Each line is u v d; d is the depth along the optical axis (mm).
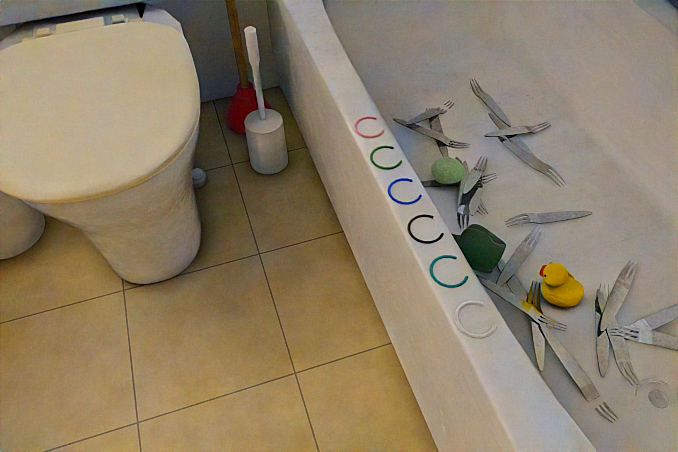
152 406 1050
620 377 945
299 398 1057
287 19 1166
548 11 1373
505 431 604
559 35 1361
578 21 1299
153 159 826
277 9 1310
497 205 1190
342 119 936
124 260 1126
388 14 1445
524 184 1227
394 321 997
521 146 1287
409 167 853
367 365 1097
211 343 1131
